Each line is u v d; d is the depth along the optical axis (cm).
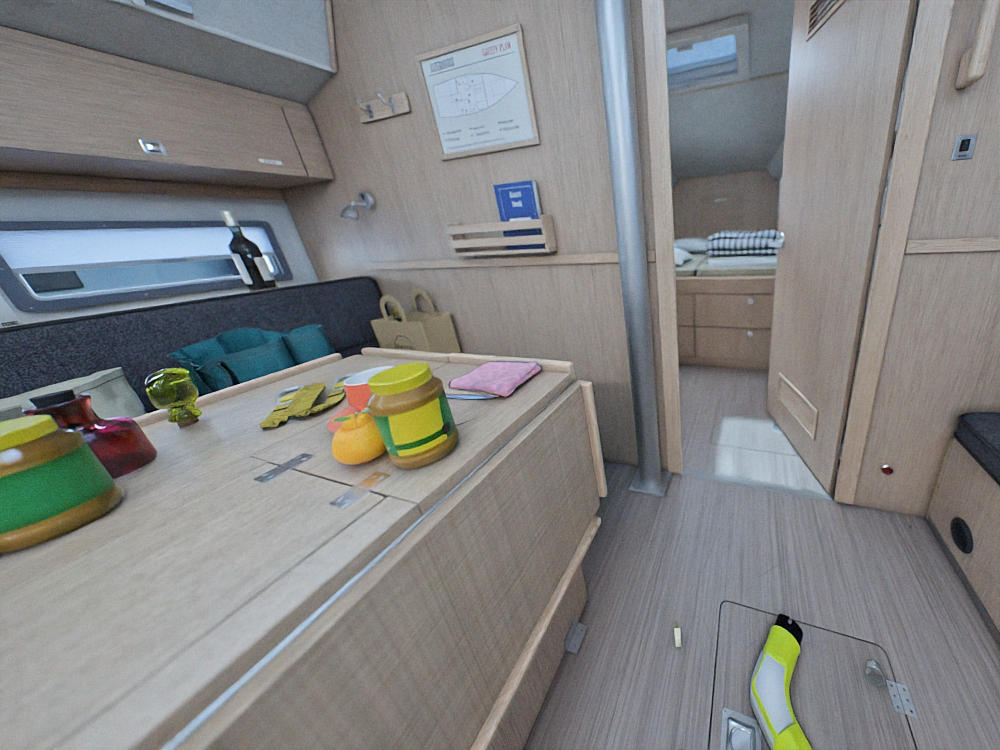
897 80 73.8
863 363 94.4
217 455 48.2
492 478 45.0
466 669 41.9
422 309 145.0
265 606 27.2
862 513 109.3
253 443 50.7
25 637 26.1
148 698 22.0
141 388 89.3
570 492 65.8
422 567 35.5
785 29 154.9
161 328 92.5
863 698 67.7
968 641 75.5
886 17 75.1
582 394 69.0
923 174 76.7
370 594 30.5
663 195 95.2
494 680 46.9
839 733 63.4
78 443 36.9
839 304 101.3
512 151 106.1
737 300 206.1
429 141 114.2
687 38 150.0
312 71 112.8
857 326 94.4
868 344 92.2
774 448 143.0
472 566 42.2
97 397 68.2
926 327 87.5
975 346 85.6
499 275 125.3
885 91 77.1
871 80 81.2
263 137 113.5
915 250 81.6
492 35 94.4
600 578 94.4
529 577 53.9
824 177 104.0
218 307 102.7
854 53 86.4
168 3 81.5
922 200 78.5
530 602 54.4
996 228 76.1
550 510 59.1
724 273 206.9
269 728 24.2
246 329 102.7
